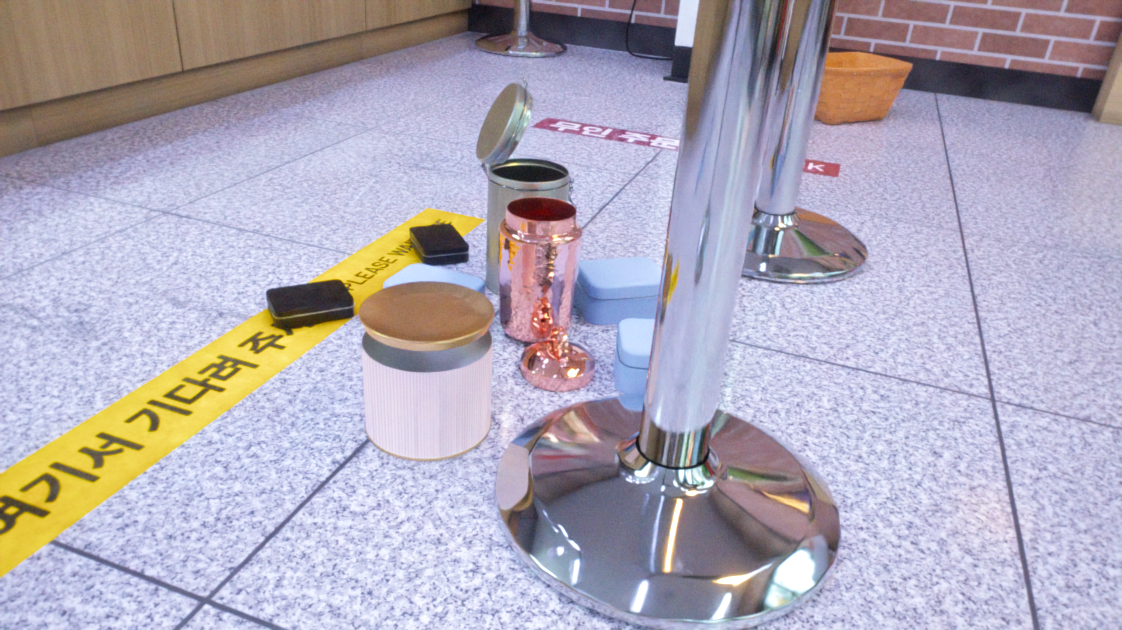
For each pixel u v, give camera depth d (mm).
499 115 1033
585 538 665
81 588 628
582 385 927
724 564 649
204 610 617
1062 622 664
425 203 1420
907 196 1639
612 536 666
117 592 627
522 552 675
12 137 1492
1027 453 873
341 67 2359
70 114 1593
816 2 1152
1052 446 888
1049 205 1649
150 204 1331
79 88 1582
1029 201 1664
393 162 1611
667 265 639
